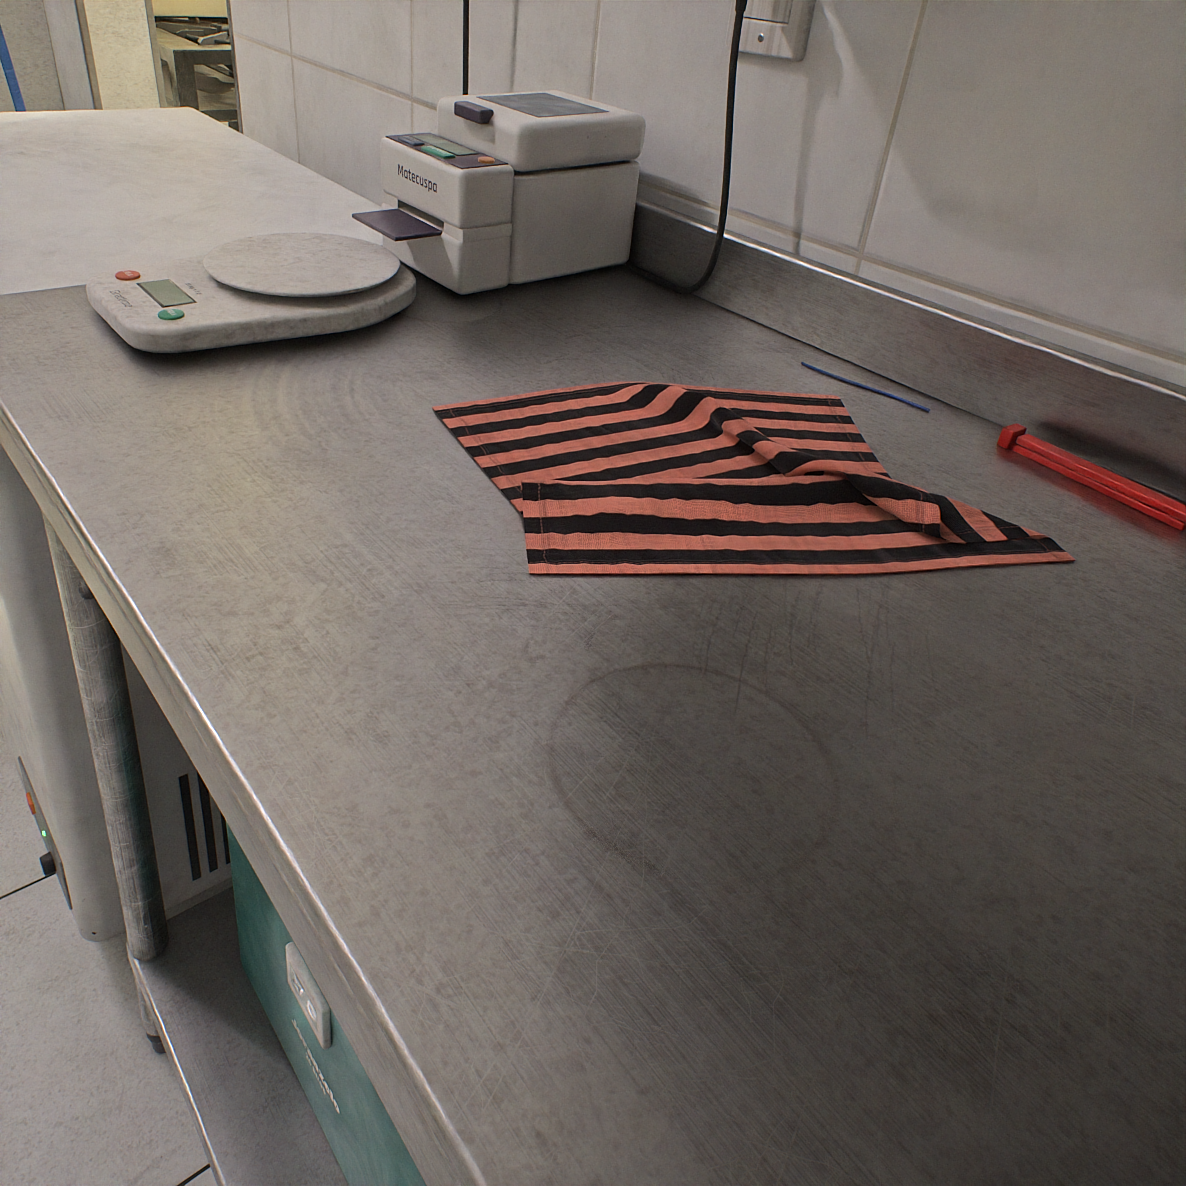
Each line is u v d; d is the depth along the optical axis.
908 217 0.713
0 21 2.283
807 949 0.323
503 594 0.473
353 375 0.677
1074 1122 0.287
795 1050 0.296
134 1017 1.194
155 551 0.486
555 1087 0.282
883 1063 0.295
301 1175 0.911
